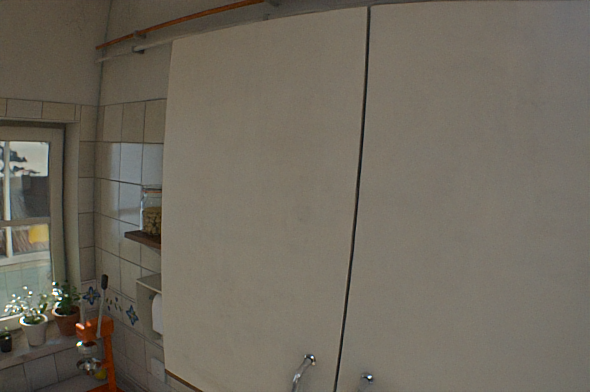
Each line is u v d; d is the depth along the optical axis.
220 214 0.628
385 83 0.462
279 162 0.558
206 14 1.033
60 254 1.477
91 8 1.331
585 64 0.328
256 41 0.568
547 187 0.364
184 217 0.679
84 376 1.457
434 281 0.443
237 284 0.618
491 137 0.396
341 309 0.516
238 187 0.603
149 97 1.255
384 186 0.473
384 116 0.467
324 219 0.523
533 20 0.354
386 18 0.453
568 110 0.344
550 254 0.364
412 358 0.461
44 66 1.216
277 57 0.549
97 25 1.375
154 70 1.236
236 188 0.606
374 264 0.486
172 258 0.706
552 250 0.363
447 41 0.414
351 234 0.502
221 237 0.630
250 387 0.620
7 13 1.047
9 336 1.186
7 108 1.114
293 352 0.565
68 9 1.245
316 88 0.517
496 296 0.401
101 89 1.443
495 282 0.401
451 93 0.418
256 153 0.580
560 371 0.355
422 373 0.454
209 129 0.632
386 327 0.480
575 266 0.348
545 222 0.367
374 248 0.485
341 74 0.495
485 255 0.407
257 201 0.584
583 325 0.342
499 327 0.399
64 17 1.240
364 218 0.490
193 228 0.667
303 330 0.552
